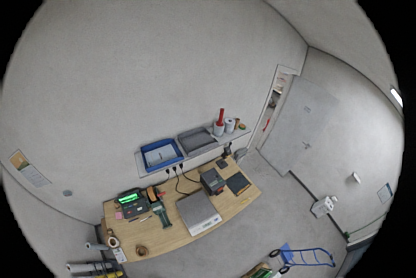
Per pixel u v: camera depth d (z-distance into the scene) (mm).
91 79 363
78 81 323
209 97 824
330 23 226
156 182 1150
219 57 651
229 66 732
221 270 904
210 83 750
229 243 1253
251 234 1335
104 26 253
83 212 785
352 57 354
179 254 1102
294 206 1594
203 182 1129
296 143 1722
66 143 413
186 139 896
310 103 1310
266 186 2012
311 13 283
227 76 782
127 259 500
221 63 688
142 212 873
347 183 885
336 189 1109
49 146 326
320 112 1186
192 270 907
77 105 376
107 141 594
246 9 468
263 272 649
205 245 1239
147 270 802
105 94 447
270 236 1250
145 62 470
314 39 710
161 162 721
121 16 265
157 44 441
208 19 454
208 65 655
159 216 889
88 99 403
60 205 518
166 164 698
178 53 523
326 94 1014
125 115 578
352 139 832
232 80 829
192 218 867
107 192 839
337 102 878
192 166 1317
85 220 886
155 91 595
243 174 1306
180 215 930
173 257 1052
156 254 610
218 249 1185
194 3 361
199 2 364
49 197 393
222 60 676
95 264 424
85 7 129
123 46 365
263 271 670
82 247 505
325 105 1078
